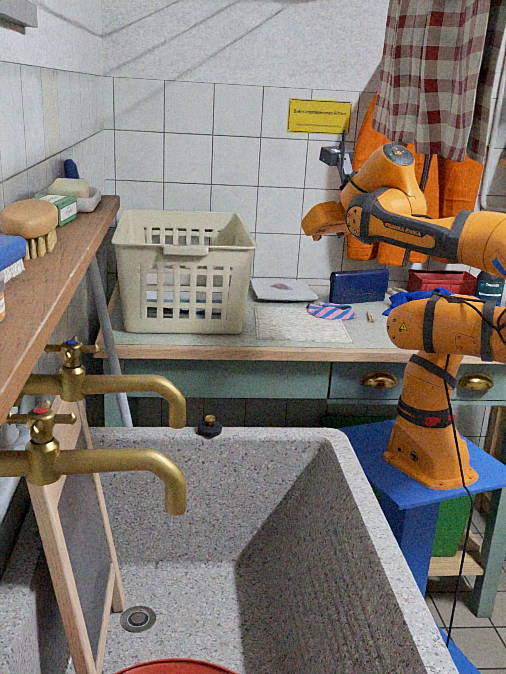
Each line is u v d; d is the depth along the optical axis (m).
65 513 0.959
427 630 0.872
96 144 1.869
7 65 0.919
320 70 2.050
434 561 2.048
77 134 1.530
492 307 1.339
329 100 2.080
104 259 2.106
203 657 1.189
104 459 0.707
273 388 1.749
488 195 2.233
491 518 1.981
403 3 1.039
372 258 2.166
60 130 1.317
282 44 2.015
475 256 1.229
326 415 2.459
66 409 1.039
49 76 1.205
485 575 2.020
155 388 0.901
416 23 1.005
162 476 0.720
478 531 2.490
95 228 0.893
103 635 1.079
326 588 1.112
